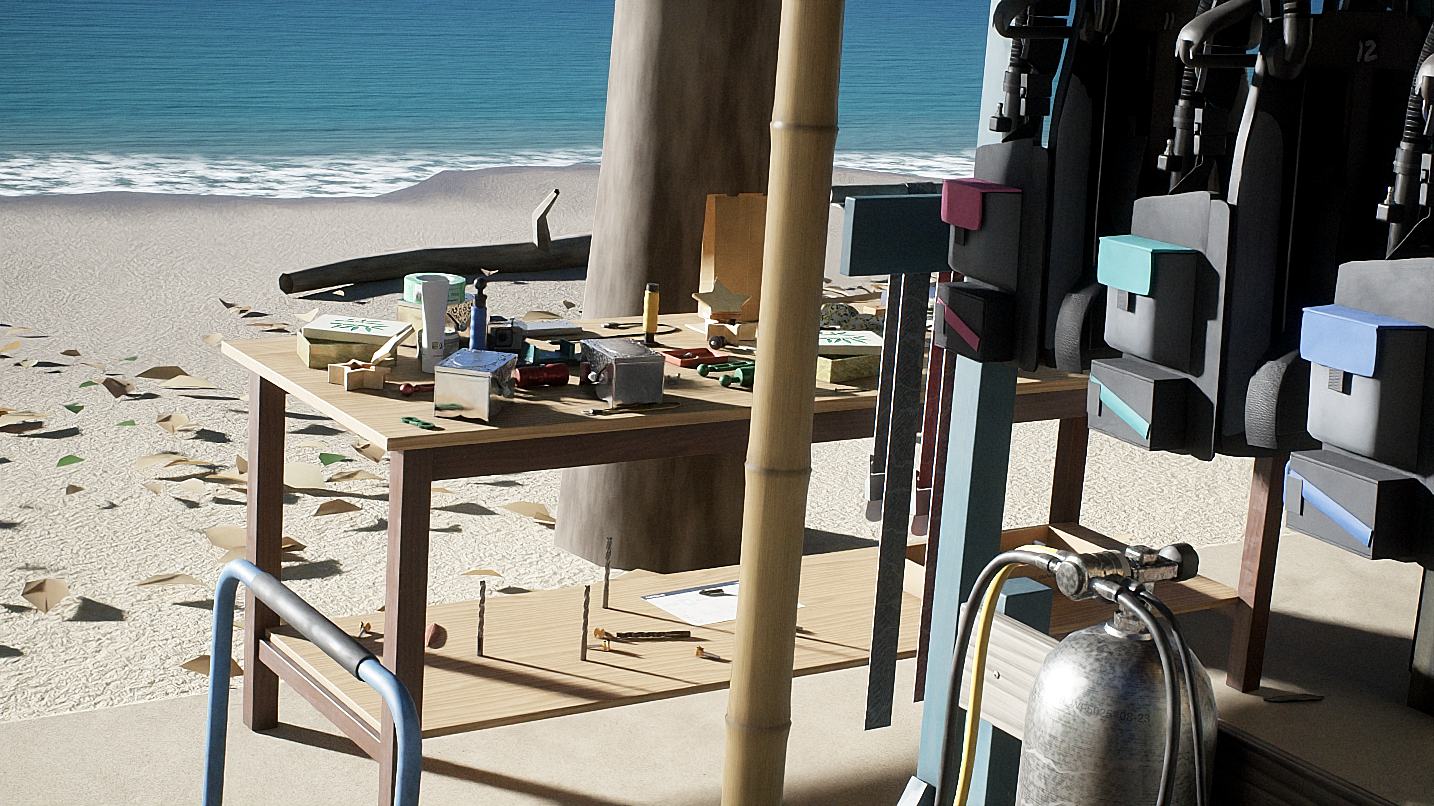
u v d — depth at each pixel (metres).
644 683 4.404
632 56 5.658
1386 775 4.793
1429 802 4.665
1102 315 2.959
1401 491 2.374
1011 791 2.586
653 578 5.043
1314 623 5.761
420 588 3.967
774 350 3.035
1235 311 2.620
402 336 4.152
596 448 4.118
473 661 4.458
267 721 4.612
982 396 3.244
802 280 3.010
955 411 3.289
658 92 5.627
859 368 4.509
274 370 4.245
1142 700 2.091
